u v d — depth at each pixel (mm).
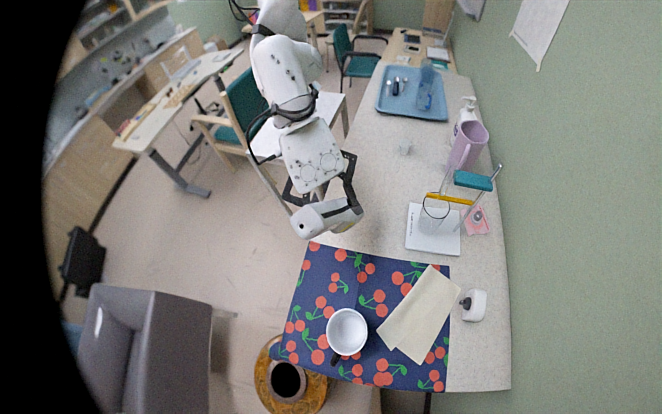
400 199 645
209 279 1195
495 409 401
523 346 389
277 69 250
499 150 714
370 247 556
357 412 913
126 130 875
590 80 287
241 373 921
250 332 1071
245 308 1146
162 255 1198
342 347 388
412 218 599
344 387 986
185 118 2166
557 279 342
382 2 3347
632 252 187
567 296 303
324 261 523
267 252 1377
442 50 1759
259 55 238
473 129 620
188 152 1516
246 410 805
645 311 145
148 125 945
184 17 2120
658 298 131
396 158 733
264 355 694
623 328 171
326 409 902
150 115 1010
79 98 845
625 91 208
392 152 747
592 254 266
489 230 596
